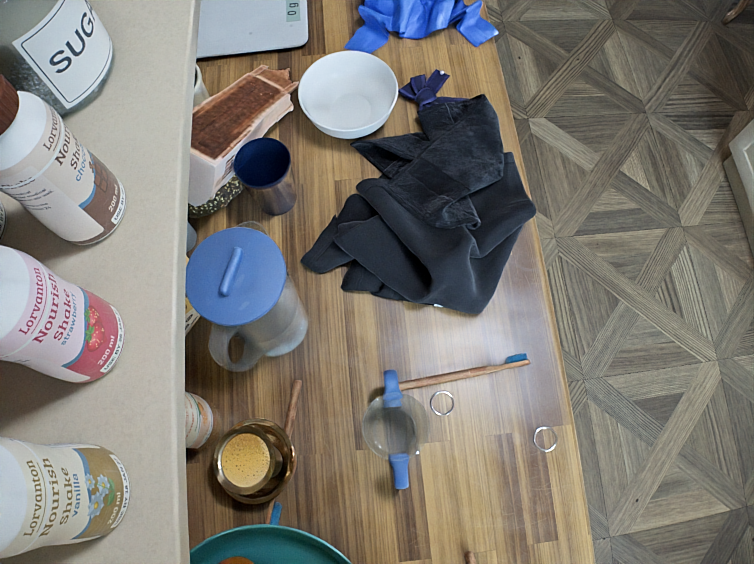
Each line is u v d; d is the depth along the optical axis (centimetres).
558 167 184.0
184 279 36.3
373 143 79.1
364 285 74.0
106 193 33.2
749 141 160.7
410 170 78.0
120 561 29.0
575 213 178.4
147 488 30.5
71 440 31.3
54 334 25.9
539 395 70.7
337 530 65.2
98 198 32.6
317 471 67.5
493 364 72.1
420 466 67.8
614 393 159.1
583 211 178.7
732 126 191.3
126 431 31.5
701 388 159.3
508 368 71.9
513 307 74.6
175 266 35.1
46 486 22.0
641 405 157.8
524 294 75.3
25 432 31.4
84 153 31.0
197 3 43.7
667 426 155.7
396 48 89.1
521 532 65.1
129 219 36.1
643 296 169.1
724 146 188.2
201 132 68.5
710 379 160.2
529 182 182.0
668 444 153.9
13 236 35.7
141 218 36.1
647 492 149.5
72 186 30.1
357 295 75.1
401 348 72.8
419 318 74.1
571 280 170.7
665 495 149.0
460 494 66.7
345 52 81.4
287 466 62.2
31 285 23.8
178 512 30.3
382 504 66.3
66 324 26.7
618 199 180.3
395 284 72.5
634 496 149.2
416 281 71.9
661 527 146.0
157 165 37.5
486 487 66.9
